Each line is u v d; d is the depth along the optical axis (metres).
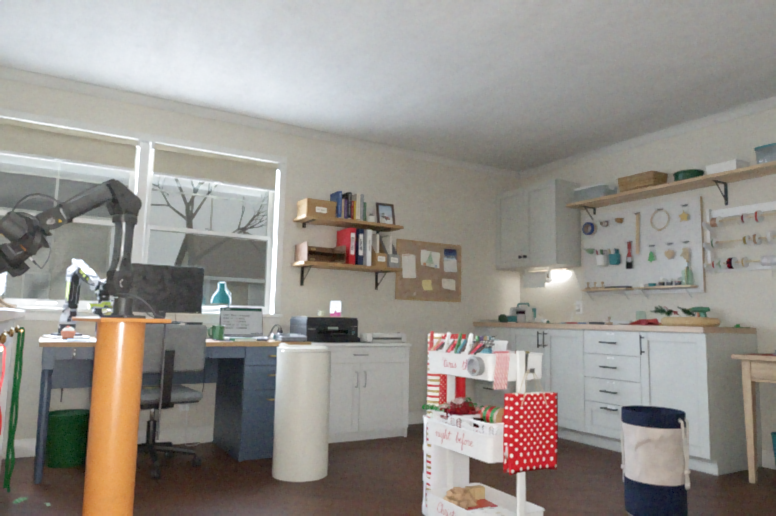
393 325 5.022
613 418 4.086
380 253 4.712
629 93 3.844
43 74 3.753
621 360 4.057
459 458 2.483
